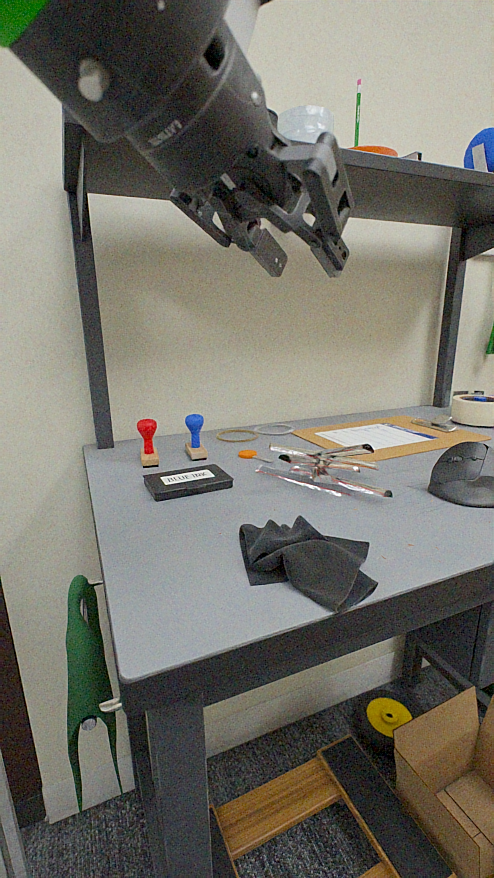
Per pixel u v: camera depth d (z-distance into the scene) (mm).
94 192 655
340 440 788
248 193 260
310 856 911
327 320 943
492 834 938
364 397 1038
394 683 1340
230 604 343
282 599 348
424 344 1070
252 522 482
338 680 1259
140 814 994
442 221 888
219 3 182
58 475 800
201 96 205
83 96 192
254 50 749
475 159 750
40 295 715
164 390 839
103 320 763
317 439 801
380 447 742
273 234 846
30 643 861
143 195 674
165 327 809
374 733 1132
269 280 867
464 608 447
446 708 988
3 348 713
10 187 663
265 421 946
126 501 544
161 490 543
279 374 930
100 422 756
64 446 791
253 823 864
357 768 942
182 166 233
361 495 551
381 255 956
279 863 900
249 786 1050
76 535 843
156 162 237
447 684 1334
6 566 805
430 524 471
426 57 879
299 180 275
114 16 166
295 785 933
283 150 243
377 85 853
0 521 780
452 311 1012
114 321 771
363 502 530
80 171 528
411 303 1022
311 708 1242
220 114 214
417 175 601
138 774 915
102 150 496
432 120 921
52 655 887
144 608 340
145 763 936
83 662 526
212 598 351
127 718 927
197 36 181
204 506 526
